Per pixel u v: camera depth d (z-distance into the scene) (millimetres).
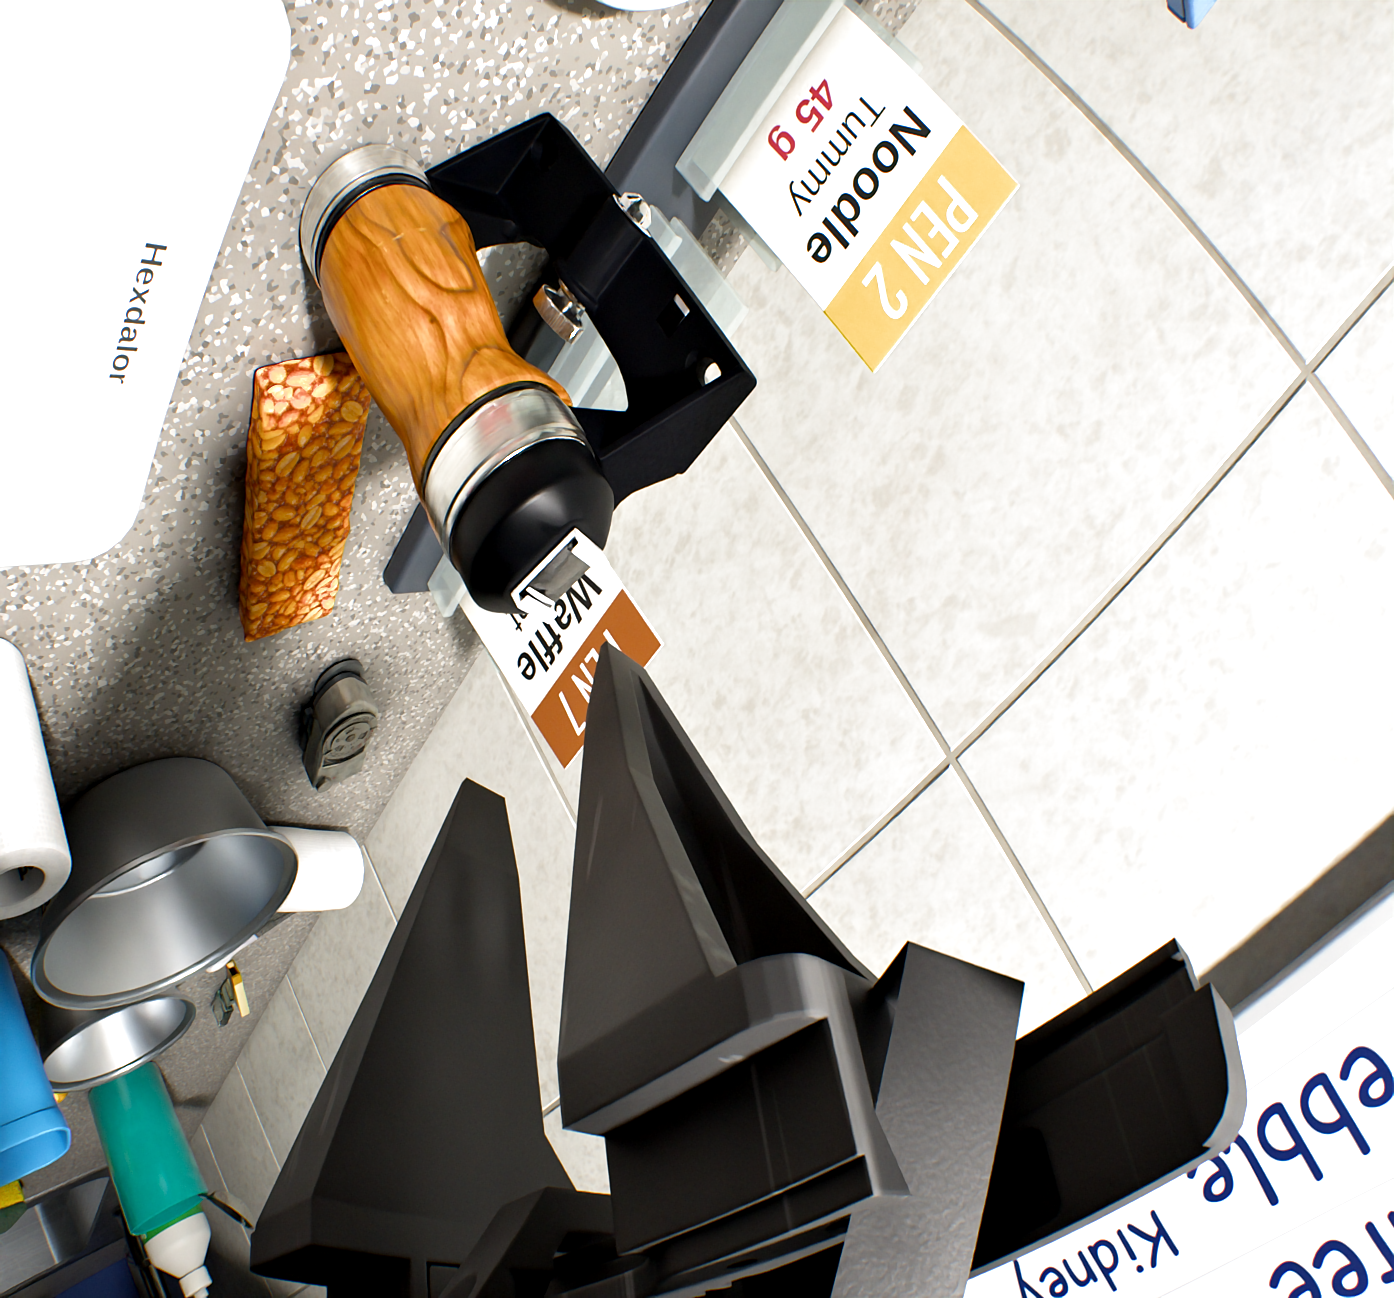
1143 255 287
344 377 279
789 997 71
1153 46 272
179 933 448
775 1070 73
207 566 317
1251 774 277
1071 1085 71
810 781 397
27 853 234
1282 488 263
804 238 289
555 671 380
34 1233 1033
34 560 233
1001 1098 70
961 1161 68
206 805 375
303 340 273
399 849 597
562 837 497
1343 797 255
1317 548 257
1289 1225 256
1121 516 304
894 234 273
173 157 180
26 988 439
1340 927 247
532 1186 139
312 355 280
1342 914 255
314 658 411
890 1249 66
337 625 404
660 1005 77
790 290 384
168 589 310
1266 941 274
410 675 484
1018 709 335
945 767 357
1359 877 251
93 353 202
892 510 363
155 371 220
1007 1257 70
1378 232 232
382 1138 122
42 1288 1099
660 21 263
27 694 265
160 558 296
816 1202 66
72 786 348
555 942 507
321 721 424
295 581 336
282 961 687
